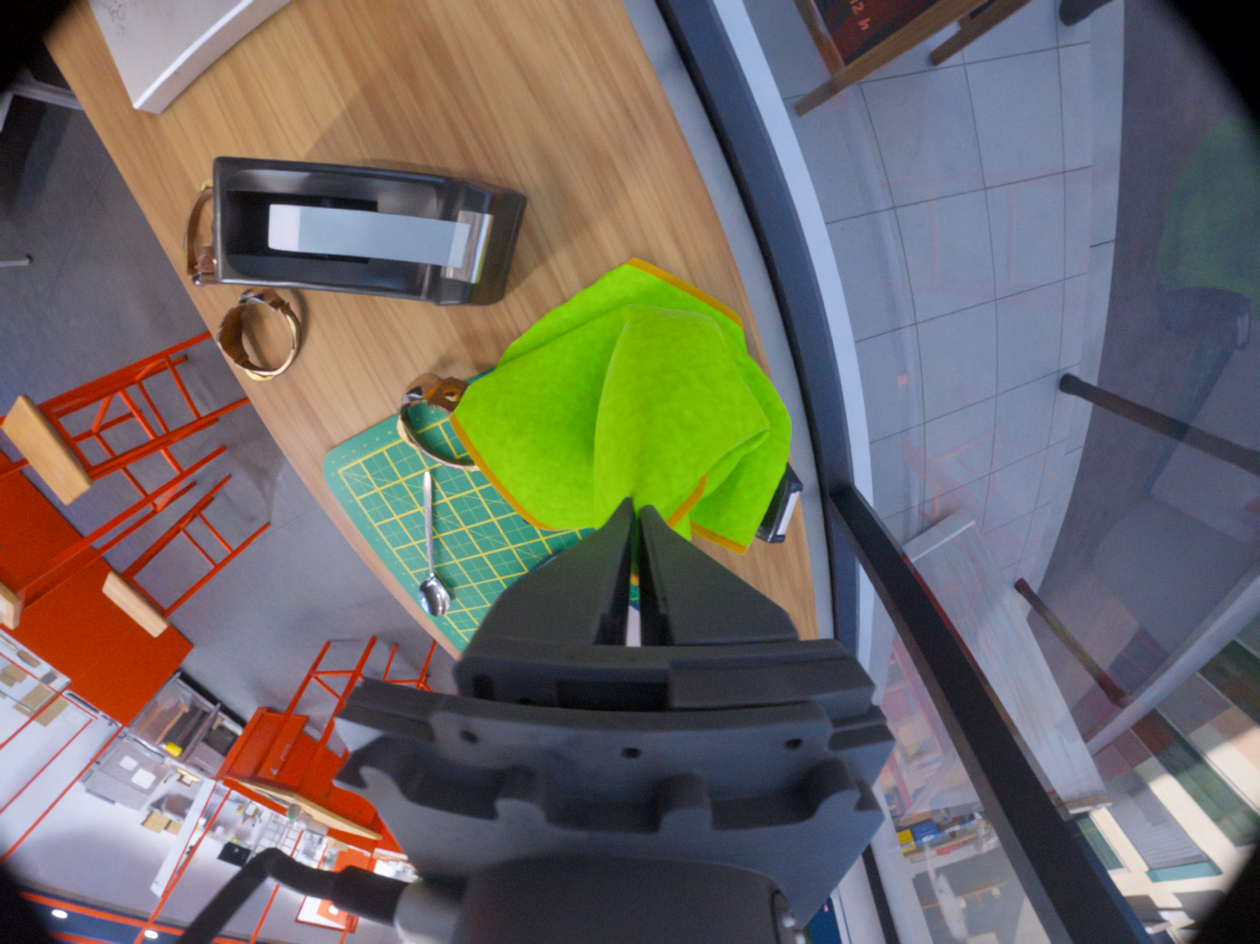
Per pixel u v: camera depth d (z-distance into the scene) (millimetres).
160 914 1944
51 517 1710
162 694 2690
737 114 408
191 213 153
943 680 361
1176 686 3589
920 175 866
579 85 143
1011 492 1457
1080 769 613
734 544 187
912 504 1502
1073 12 496
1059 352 1095
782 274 528
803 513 782
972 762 283
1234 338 996
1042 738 738
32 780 1592
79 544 750
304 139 145
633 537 124
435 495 266
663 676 52
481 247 146
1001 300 1033
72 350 1112
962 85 695
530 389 188
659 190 172
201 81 118
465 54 131
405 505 271
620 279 191
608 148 161
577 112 151
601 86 143
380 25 118
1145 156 726
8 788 1432
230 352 193
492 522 276
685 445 135
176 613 2318
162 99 114
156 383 1238
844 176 906
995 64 642
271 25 109
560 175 169
